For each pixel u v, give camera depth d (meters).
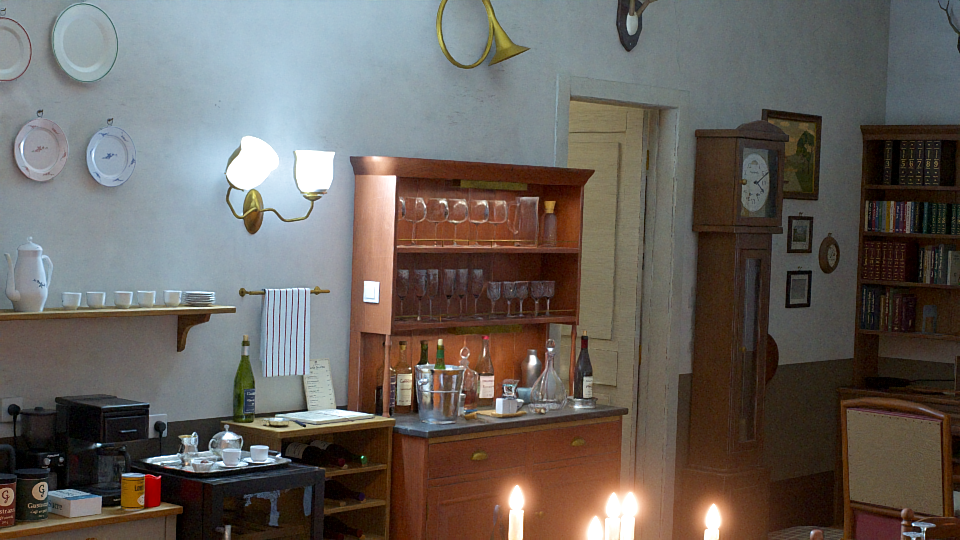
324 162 6.172
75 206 5.633
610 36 7.823
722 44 8.537
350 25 6.553
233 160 5.957
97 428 5.367
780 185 8.516
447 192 6.980
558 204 7.402
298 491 5.790
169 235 5.938
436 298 6.963
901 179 9.553
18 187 5.463
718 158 8.283
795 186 9.135
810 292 9.297
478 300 7.164
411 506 6.346
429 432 6.280
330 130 6.502
